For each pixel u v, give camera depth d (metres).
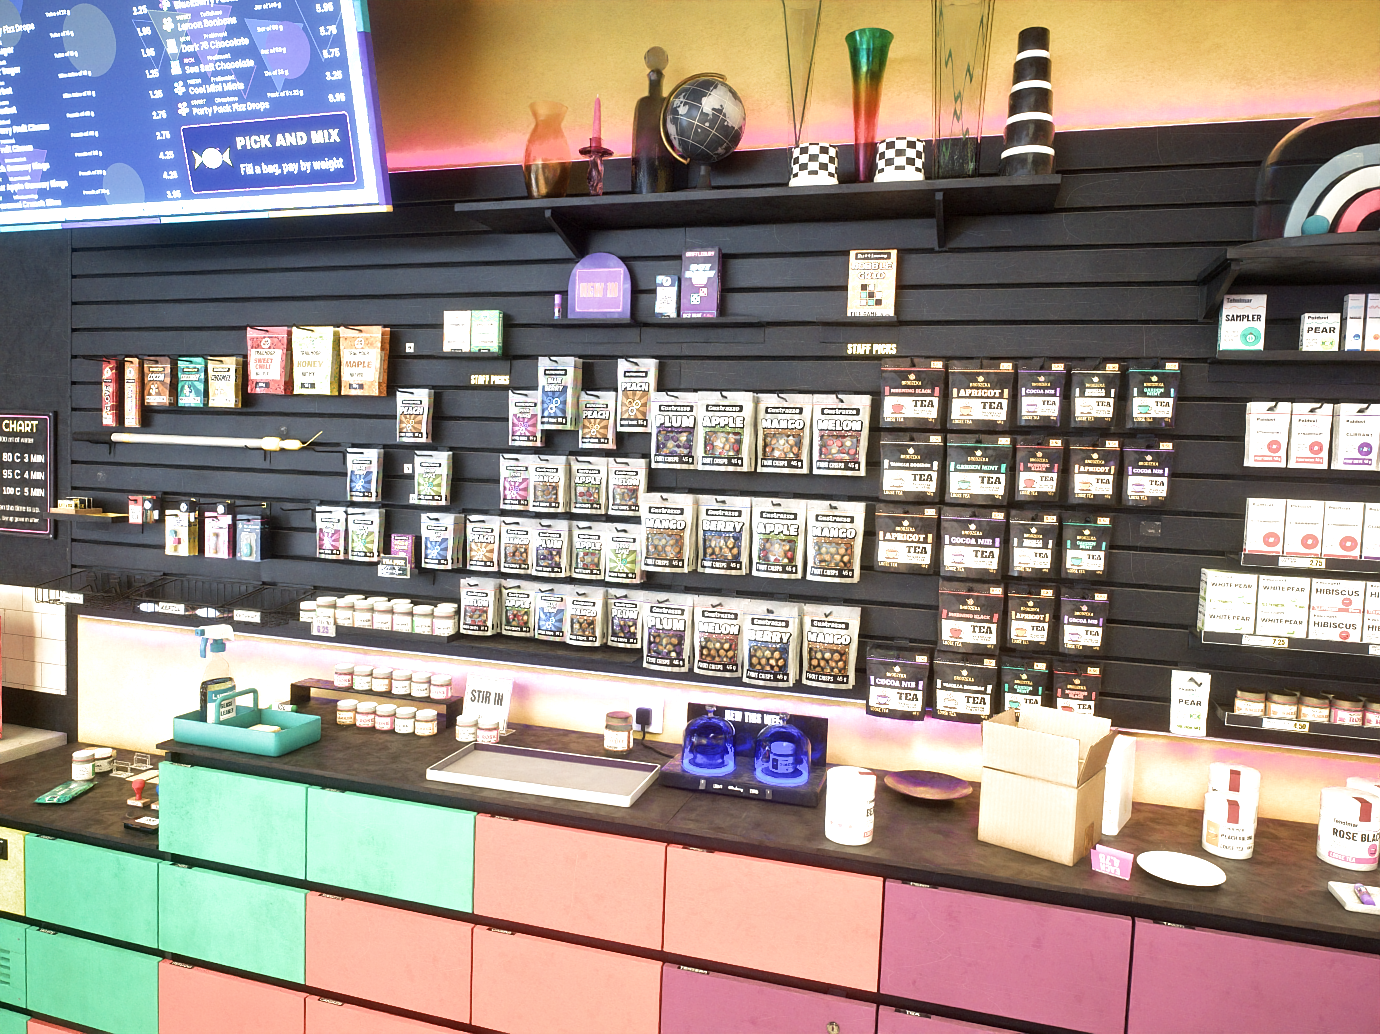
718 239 2.169
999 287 2.011
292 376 2.486
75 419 2.759
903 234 2.048
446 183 2.367
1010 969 1.597
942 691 2.008
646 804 1.864
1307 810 1.887
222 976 2.102
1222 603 1.826
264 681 2.625
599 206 2.056
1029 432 2.006
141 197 2.260
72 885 2.216
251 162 2.144
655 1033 1.794
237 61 2.079
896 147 1.855
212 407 2.611
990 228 1.995
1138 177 1.908
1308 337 1.788
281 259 2.522
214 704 2.151
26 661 2.876
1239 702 1.818
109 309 2.703
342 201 2.106
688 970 1.772
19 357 2.840
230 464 2.601
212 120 2.141
